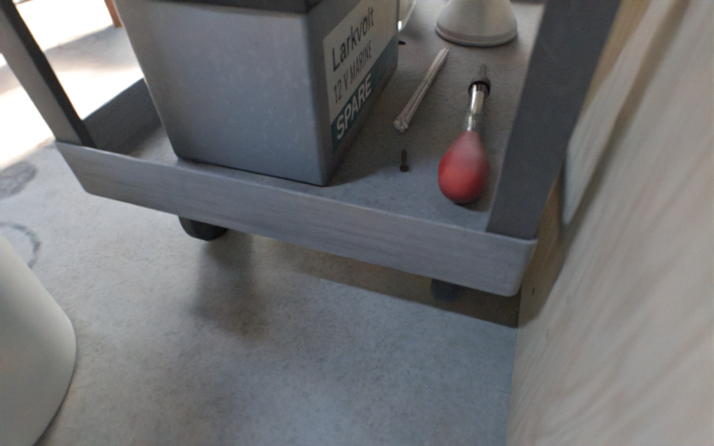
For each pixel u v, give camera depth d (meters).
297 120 0.349
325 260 0.510
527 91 0.207
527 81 0.204
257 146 0.384
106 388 0.407
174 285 0.490
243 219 0.350
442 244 0.296
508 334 0.437
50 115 0.343
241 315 0.460
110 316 0.463
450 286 0.406
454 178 0.349
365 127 0.464
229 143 0.393
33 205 0.591
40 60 0.336
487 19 0.582
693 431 0.113
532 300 0.392
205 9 0.305
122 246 0.534
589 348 0.208
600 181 0.255
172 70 0.354
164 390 0.404
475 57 0.577
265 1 0.282
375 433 0.374
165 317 0.460
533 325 0.360
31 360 0.356
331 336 0.440
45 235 0.550
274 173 0.402
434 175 0.406
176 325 0.453
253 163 0.401
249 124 0.369
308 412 0.388
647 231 0.171
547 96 0.206
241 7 0.291
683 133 0.158
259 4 0.285
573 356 0.230
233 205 0.342
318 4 0.297
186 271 0.504
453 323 0.447
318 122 0.347
